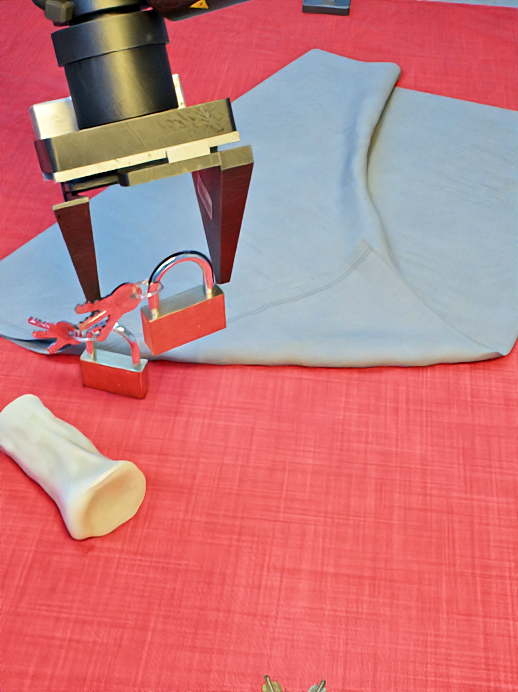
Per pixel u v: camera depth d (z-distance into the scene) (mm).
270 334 873
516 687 649
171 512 746
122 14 555
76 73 569
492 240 1003
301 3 1408
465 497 764
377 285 925
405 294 914
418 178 1082
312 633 675
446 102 1207
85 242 587
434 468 785
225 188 593
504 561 722
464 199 1055
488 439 809
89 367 825
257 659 659
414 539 734
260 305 914
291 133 1144
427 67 1277
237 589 699
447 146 1133
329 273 948
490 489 771
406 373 863
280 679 649
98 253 971
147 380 832
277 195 1051
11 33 1317
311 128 1153
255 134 1140
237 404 830
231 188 595
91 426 808
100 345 854
